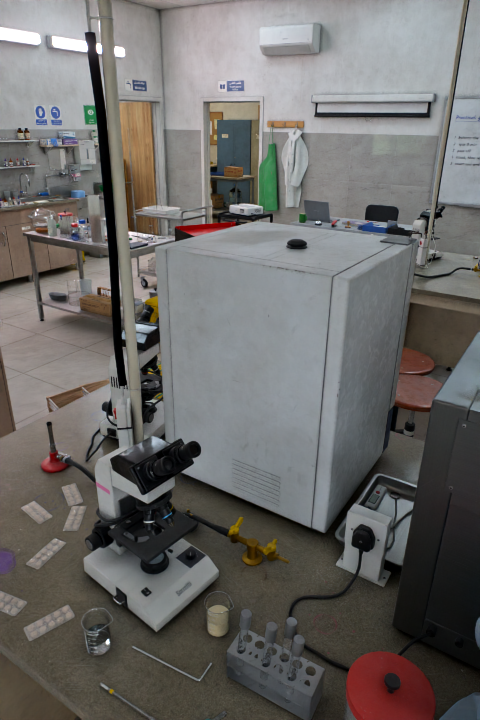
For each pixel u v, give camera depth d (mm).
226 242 1318
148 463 966
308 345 1121
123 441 1378
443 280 3495
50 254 6455
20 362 4247
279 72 7139
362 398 1277
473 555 905
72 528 1321
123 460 1005
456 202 6474
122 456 1008
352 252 1234
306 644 1035
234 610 1105
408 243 1318
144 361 1617
